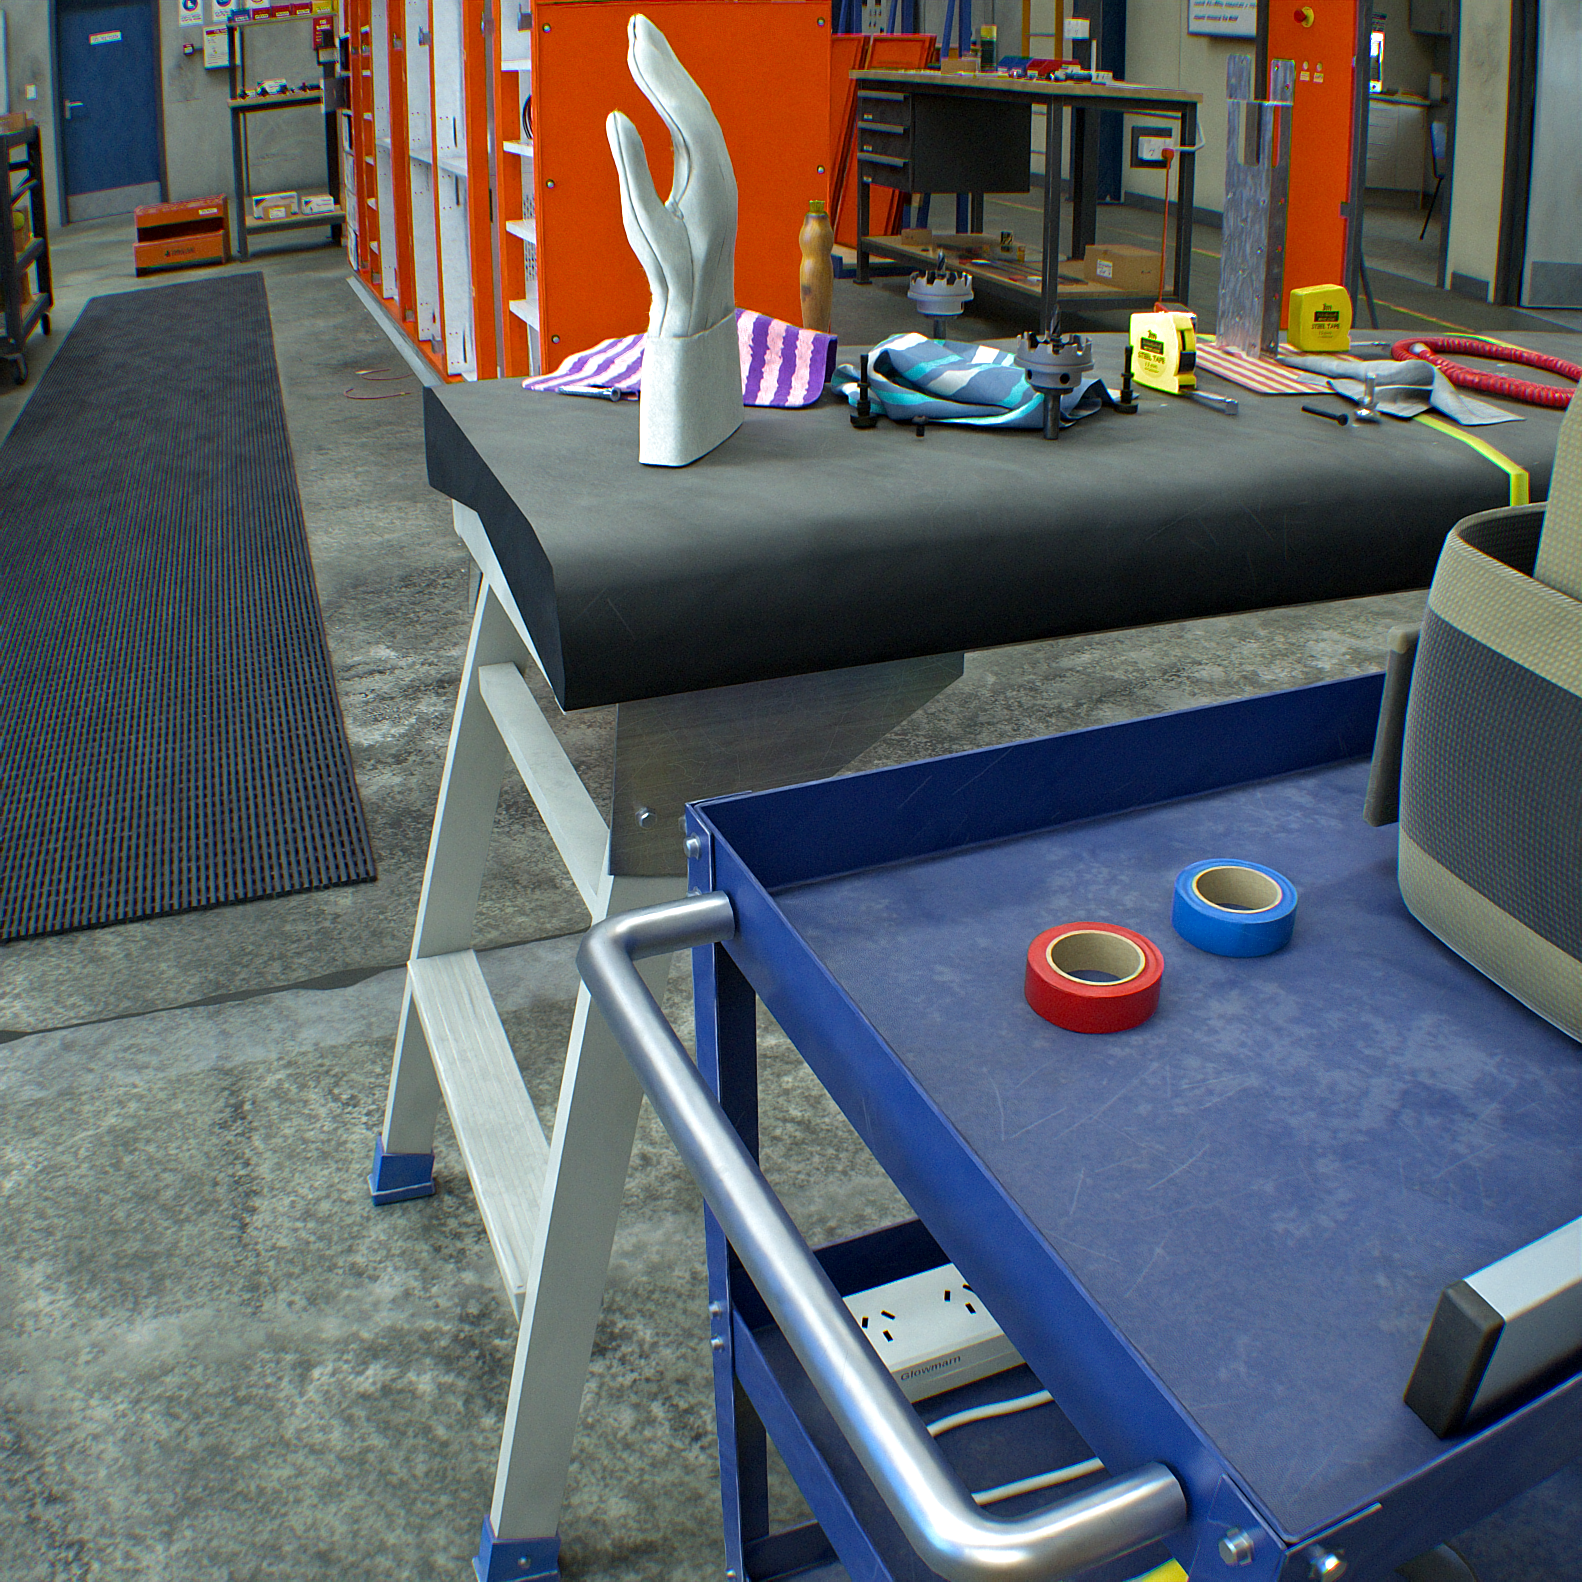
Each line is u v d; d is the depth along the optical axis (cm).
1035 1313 46.5
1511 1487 40.2
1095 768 78.4
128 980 176.1
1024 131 565.3
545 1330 96.5
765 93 286.7
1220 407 103.9
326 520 336.7
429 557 311.5
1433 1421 43.4
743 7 276.9
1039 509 84.5
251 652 267.3
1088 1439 44.5
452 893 130.2
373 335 540.4
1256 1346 47.6
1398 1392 45.2
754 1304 85.5
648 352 85.1
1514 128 625.9
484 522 93.7
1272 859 75.9
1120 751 78.6
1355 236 377.1
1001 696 248.9
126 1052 163.4
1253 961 67.9
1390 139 1072.8
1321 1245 51.6
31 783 220.2
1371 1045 62.0
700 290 83.8
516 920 189.6
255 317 590.6
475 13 325.9
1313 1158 55.9
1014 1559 37.4
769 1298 47.1
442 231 402.7
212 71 1102.8
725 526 80.3
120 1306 128.7
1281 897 69.1
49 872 196.5
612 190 285.0
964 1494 39.4
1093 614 87.7
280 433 409.2
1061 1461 77.4
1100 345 122.3
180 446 401.6
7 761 228.3
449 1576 105.7
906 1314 82.3
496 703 114.9
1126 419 98.8
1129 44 900.0
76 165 1102.2
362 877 196.4
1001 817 77.3
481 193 346.6
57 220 1107.0
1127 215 896.3
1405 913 71.2
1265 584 91.1
